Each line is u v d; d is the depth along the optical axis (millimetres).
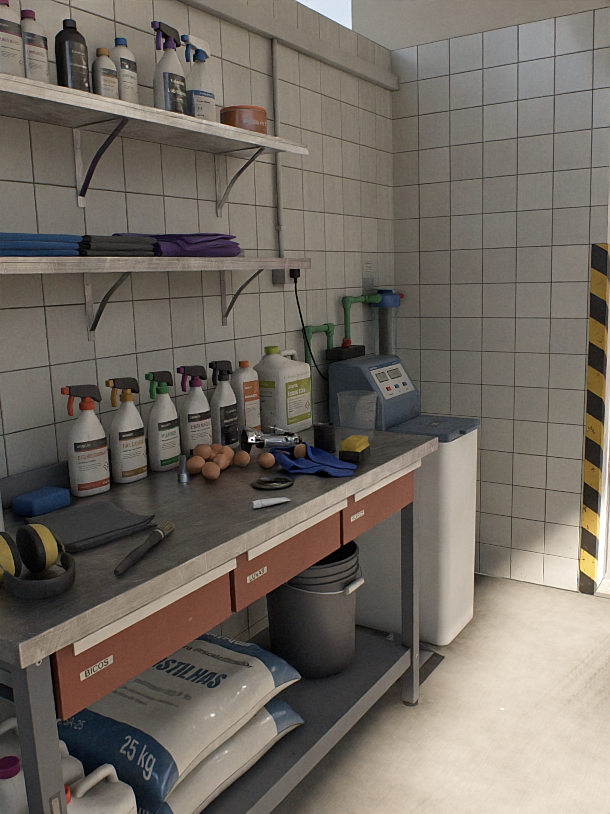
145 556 1345
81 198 1879
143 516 1528
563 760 2079
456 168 3172
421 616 2779
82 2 1838
